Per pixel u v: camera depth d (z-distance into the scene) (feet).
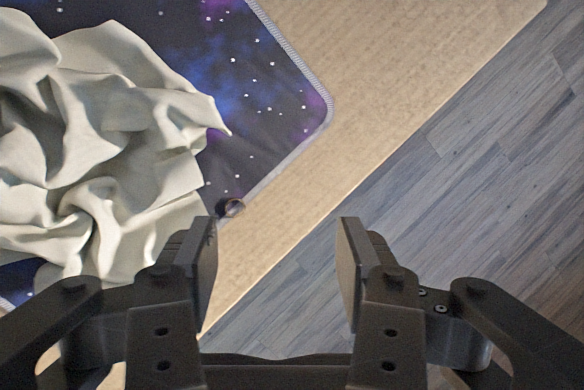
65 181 0.652
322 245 4.320
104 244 0.747
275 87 0.850
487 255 4.925
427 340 0.344
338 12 0.858
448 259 4.786
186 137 0.764
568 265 5.323
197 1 0.777
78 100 0.683
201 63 0.802
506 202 4.832
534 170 4.842
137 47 0.728
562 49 4.588
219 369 0.259
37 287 0.731
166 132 0.704
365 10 0.872
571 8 4.504
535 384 0.268
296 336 4.471
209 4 0.784
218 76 0.816
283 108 0.863
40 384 0.326
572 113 4.815
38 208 0.673
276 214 0.917
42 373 0.336
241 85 0.831
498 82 4.458
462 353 0.338
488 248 4.907
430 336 0.343
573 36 4.590
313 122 0.887
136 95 0.677
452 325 0.334
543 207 4.999
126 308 0.339
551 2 4.422
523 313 0.309
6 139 0.611
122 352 0.345
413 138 4.332
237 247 0.909
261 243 0.922
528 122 4.674
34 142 0.639
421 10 0.904
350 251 0.410
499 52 4.383
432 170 4.475
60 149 0.721
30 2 0.708
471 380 0.335
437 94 0.958
